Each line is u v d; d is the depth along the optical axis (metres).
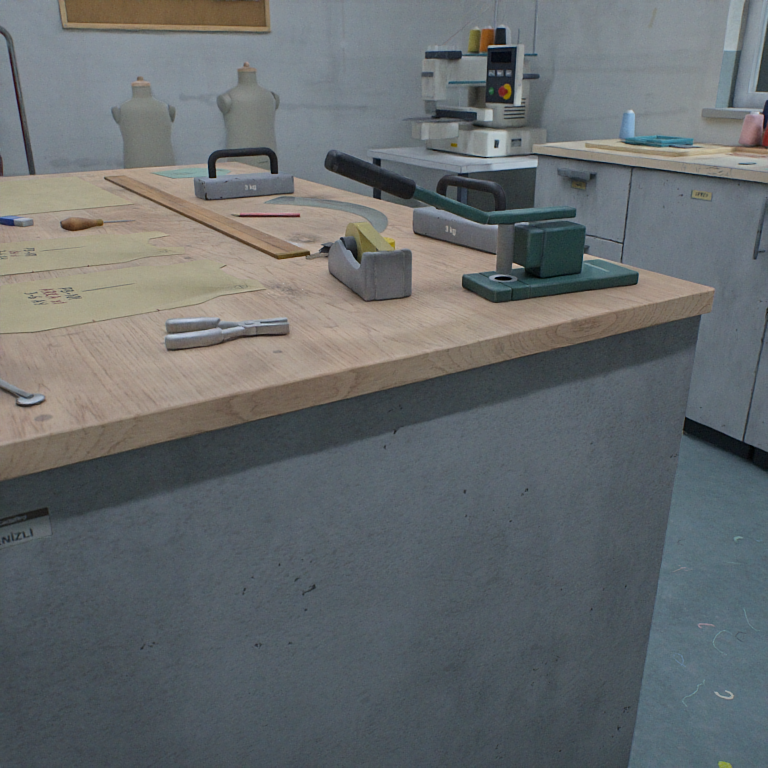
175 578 0.681
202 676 0.733
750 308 2.232
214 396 0.629
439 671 0.914
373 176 0.788
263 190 1.601
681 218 2.373
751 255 2.196
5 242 1.190
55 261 1.067
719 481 2.285
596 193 2.649
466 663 0.936
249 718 0.781
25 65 3.056
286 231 1.260
